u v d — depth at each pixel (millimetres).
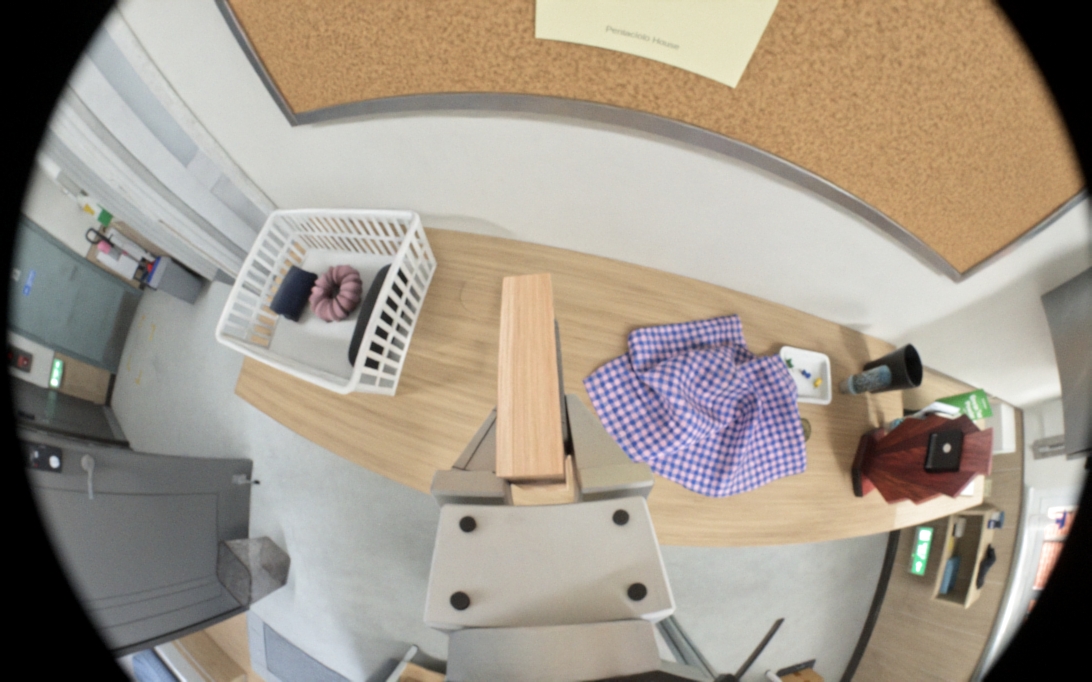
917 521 342
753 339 399
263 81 169
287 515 1069
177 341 1352
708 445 350
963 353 307
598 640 51
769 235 300
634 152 257
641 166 271
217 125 227
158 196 485
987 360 274
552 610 66
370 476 1182
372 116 252
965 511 467
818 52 103
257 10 94
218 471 881
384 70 187
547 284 156
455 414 362
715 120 188
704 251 367
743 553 1072
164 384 1226
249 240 1025
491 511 96
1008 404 357
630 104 198
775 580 1004
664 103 189
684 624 961
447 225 443
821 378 374
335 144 293
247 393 356
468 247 441
